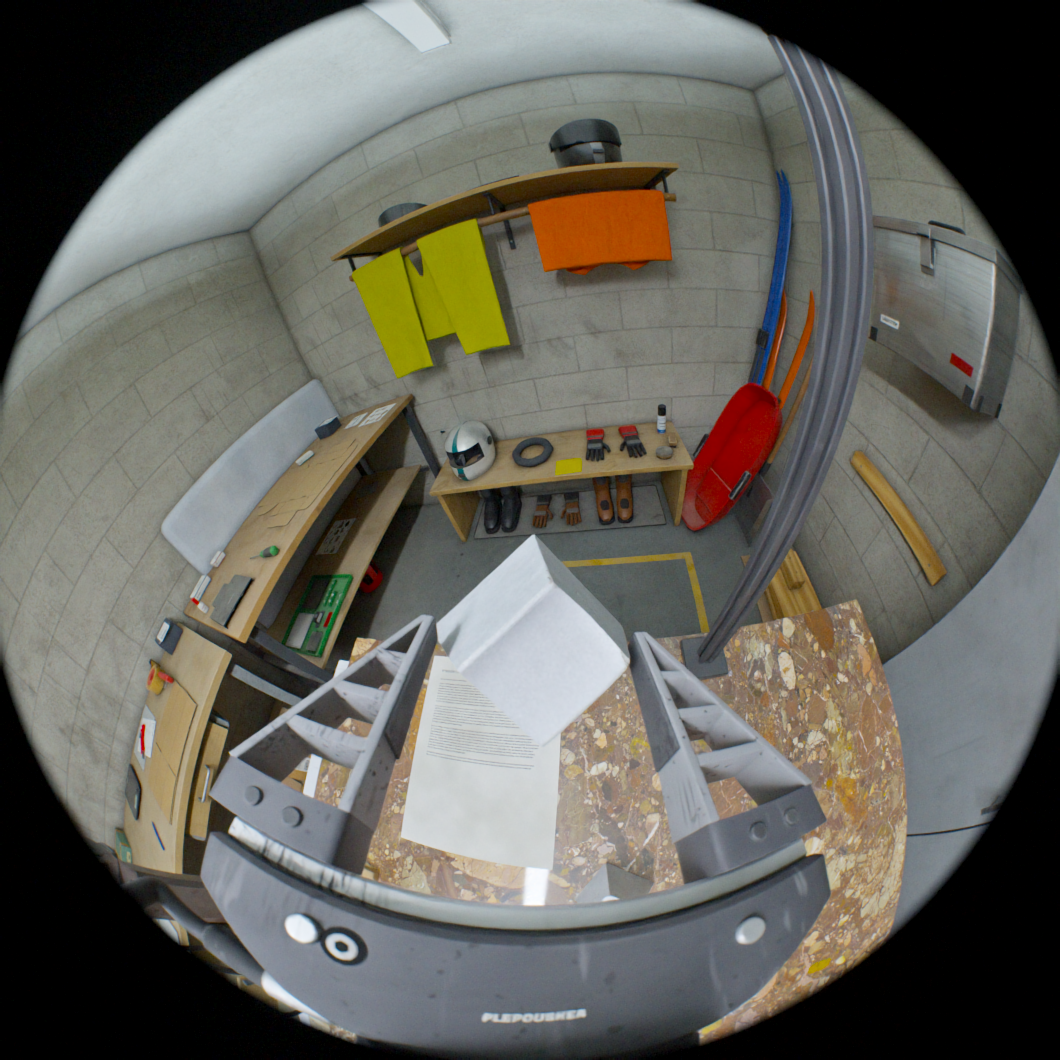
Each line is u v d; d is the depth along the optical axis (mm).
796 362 991
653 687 76
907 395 446
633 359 1411
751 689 314
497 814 281
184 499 799
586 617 88
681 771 53
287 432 1384
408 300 1021
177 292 529
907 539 519
